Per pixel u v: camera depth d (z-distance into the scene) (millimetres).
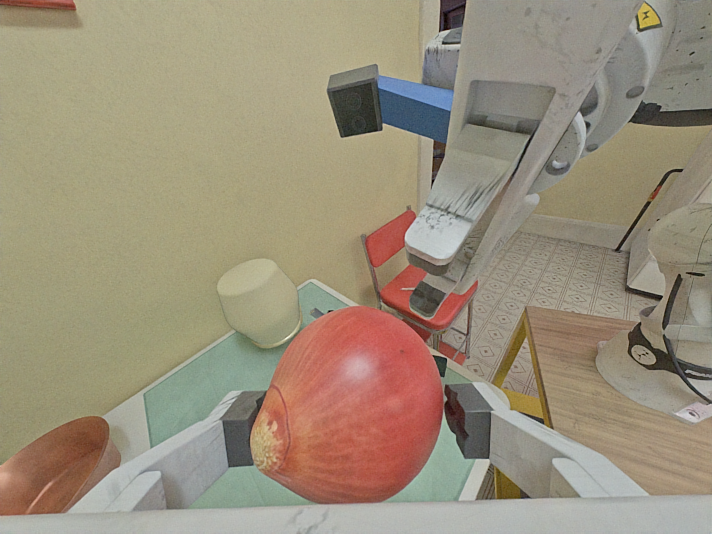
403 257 1275
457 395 79
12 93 315
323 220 778
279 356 543
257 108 528
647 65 106
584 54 51
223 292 426
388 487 64
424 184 1136
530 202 154
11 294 370
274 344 514
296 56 549
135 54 378
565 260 1808
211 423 70
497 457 70
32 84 323
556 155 119
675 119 152
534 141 70
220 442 71
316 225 764
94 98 364
